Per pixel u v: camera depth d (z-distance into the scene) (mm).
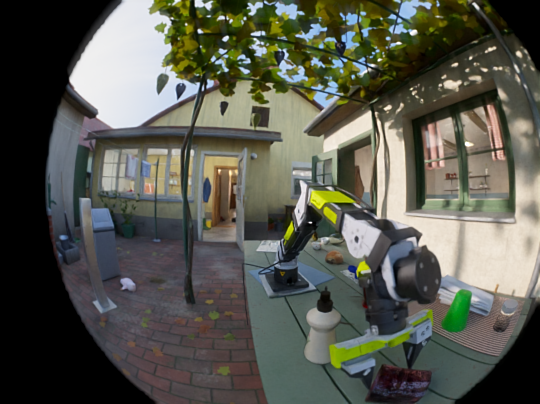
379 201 2258
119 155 3193
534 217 521
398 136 1951
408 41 1036
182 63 993
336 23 1043
